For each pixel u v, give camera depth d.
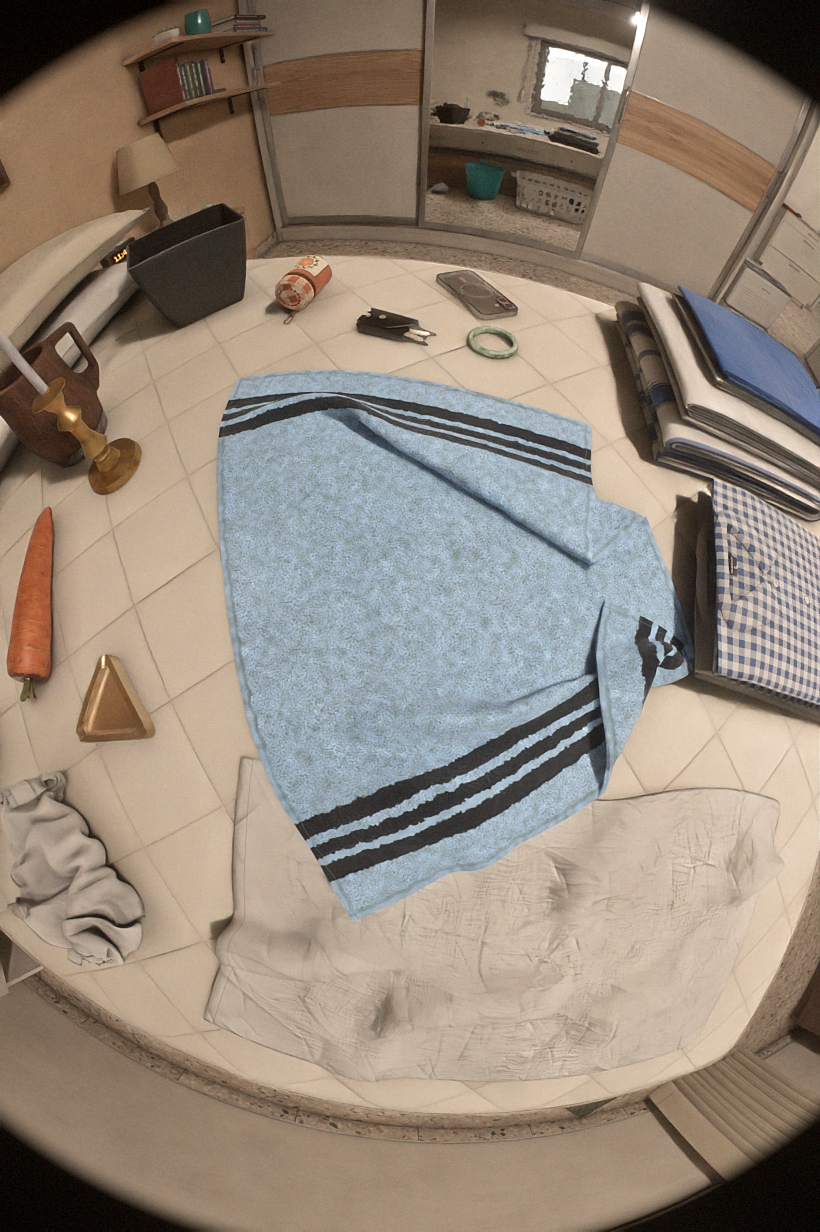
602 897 0.284
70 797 0.316
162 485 0.416
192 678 0.357
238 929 0.271
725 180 0.572
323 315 0.499
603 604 0.376
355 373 0.454
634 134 0.583
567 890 0.290
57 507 0.411
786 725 0.345
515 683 0.357
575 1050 0.236
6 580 0.383
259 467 0.415
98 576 0.385
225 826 0.321
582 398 0.459
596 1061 0.228
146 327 0.515
